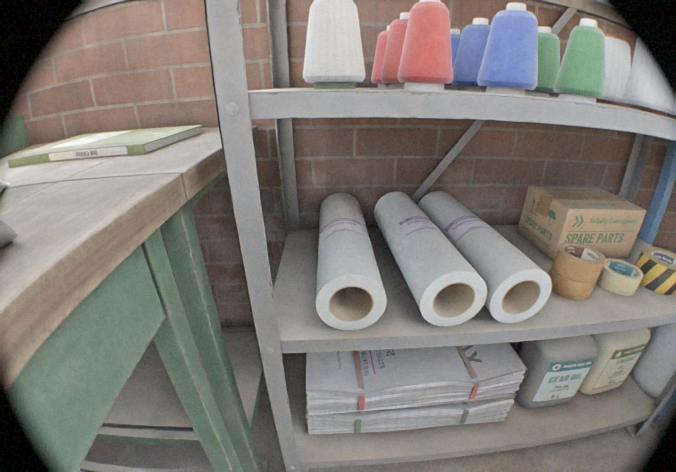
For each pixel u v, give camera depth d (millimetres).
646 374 1013
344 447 805
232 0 313
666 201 918
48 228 238
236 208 431
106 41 711
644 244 900
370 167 923
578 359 789
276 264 1065
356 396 755
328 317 565
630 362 858
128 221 276
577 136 901
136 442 743
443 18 392
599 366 856
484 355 834
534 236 883
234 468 621
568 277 646
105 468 647
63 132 811
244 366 946
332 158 904
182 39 732
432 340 580
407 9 730
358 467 866
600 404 879
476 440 812
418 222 718
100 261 236
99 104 787
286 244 894
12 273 175
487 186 969
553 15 735
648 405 847
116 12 679
